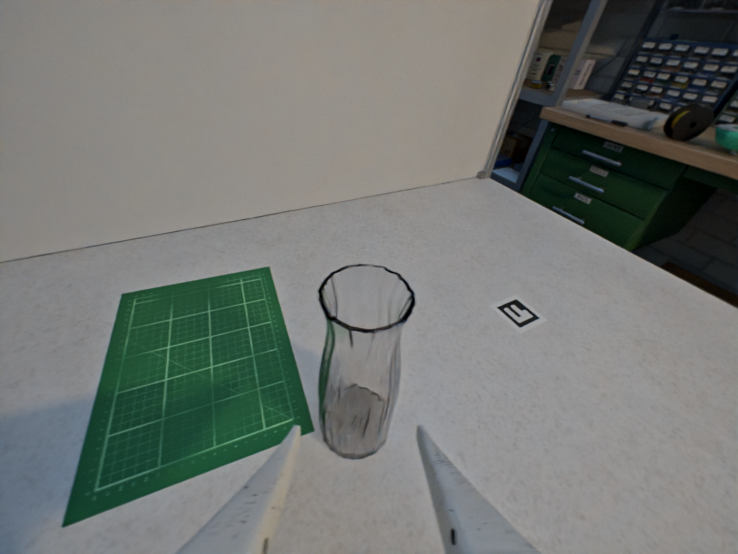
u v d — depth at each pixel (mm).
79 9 382
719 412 382
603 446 341
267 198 645
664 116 1097
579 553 270
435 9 574
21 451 301
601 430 354
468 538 110
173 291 473
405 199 770
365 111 630
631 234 1088
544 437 344
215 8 436
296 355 403
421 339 437
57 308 437
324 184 688
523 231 687
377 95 621
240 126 540
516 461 323
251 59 490
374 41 558
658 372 421
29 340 395
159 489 283
